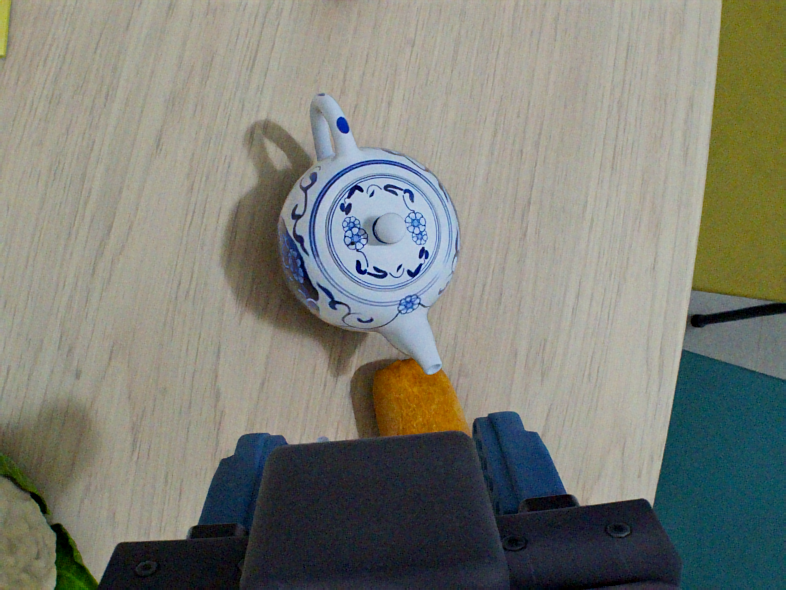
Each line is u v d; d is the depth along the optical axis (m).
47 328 0.420
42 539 0.346
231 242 0.445
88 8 0.428
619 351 0.502
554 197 0.493
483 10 0.485
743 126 0.863
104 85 0.430
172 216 0.438
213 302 0.442
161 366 0.435
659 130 0.513
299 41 0.457
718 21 0.529
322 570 0.087
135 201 0.433
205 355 0.441
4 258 0.415
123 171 0.432
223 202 0.445
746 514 0.853
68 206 0.424
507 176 0.486
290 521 0.096
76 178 0.425
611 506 0.129
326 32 0.461
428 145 0.474
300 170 0.456
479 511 0.095
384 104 0.468
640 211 0.508
